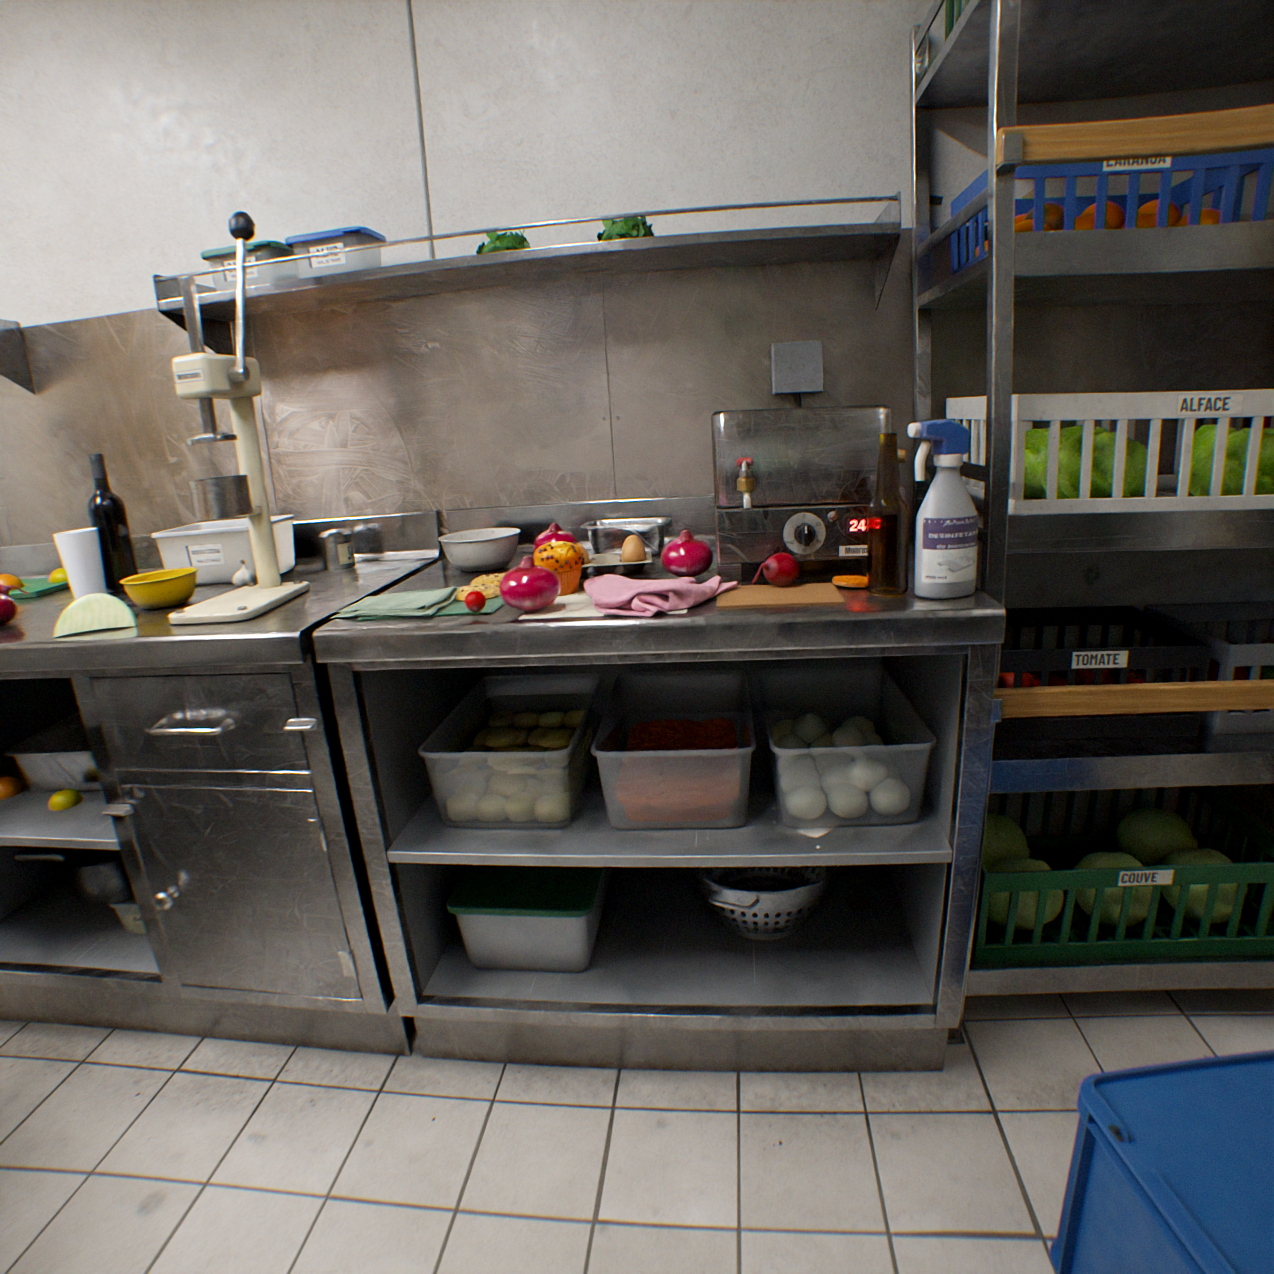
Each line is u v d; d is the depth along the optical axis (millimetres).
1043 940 1444
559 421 1644
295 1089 1374
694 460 1639
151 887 1343
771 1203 1116
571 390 1623
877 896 1575
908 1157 1170
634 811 1308
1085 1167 911
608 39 1418
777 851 1196
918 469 1040
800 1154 1195
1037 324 1483
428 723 1469
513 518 1693
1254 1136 828
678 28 1399
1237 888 1306
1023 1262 998
